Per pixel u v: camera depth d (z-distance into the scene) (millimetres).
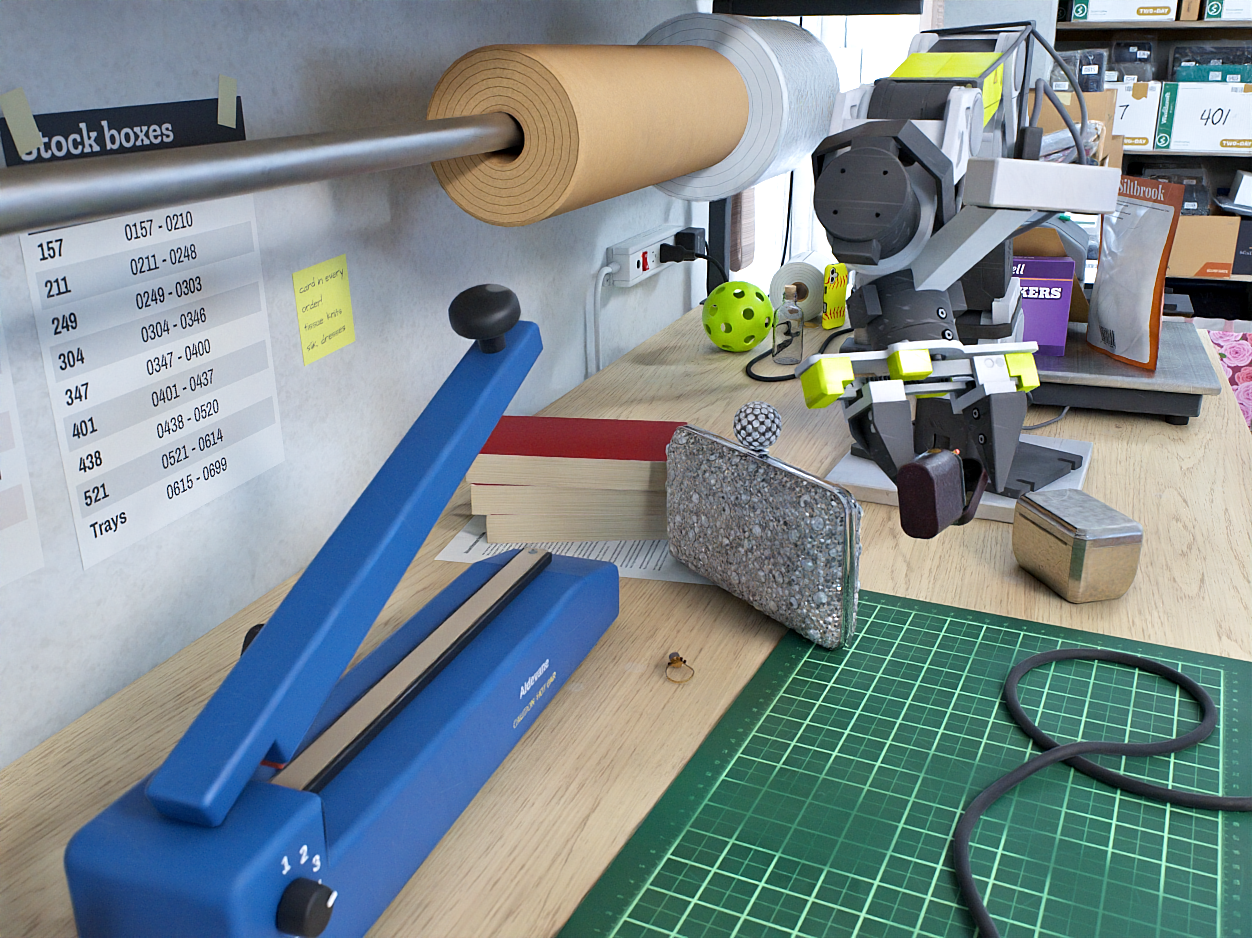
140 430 787
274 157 572
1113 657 783
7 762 713
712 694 757
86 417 741
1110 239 1343
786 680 767
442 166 844
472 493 978
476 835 622
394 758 574
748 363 1531
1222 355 3989
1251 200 3939
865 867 591
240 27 837
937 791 651
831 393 707
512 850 610
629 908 564
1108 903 565
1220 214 4162
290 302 927
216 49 816
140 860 456
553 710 740
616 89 869
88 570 758
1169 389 1258
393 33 1022
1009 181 623
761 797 647
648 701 749
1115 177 652
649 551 973
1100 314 1347
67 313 717
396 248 1066
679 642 824
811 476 793
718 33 1207
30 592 716
